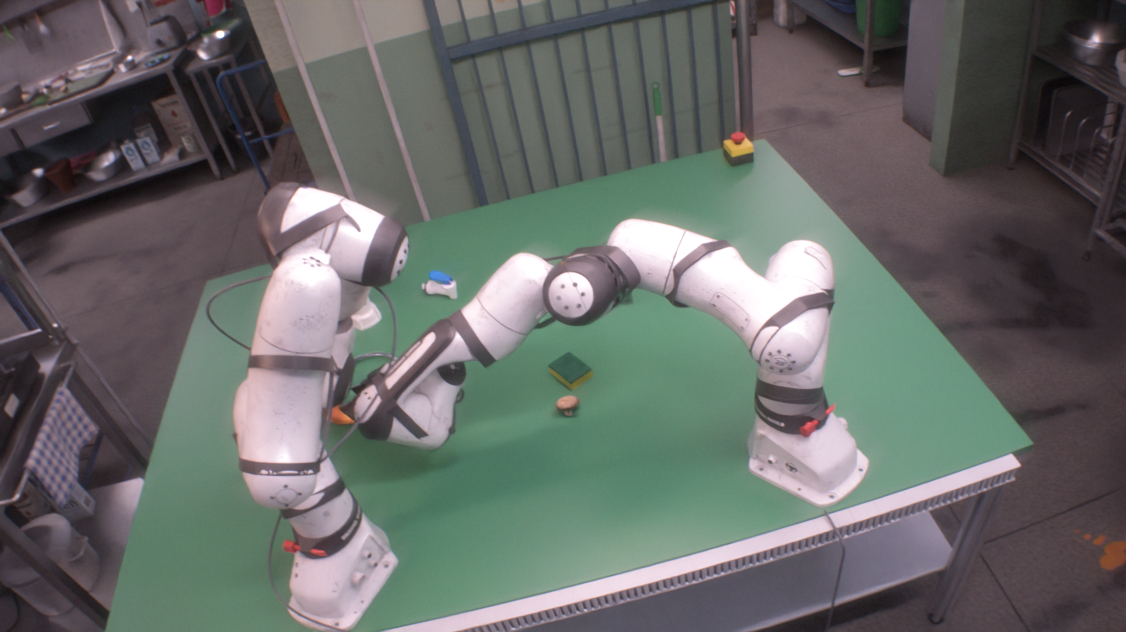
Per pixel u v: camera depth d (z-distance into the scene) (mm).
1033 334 2307
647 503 1271
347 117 2477
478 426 1484
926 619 1676
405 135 2560
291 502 994
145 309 3455
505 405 1517
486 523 1298
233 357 1813
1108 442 1926
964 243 2732
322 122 2369
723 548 1178
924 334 1451
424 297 1859
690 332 1585
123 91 4602
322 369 984
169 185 4611
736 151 2051
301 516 1118
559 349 1619
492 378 1586
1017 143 2964
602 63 2526
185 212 4225
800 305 1009
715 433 1362
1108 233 2452
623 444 1383
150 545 1379
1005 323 2372
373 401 1083
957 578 1507
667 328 1608
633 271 1098
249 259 3622
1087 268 2493
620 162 2787
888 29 3768
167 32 4135
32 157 4721
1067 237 2646
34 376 1741
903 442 1262
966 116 2923
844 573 1585
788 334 995
